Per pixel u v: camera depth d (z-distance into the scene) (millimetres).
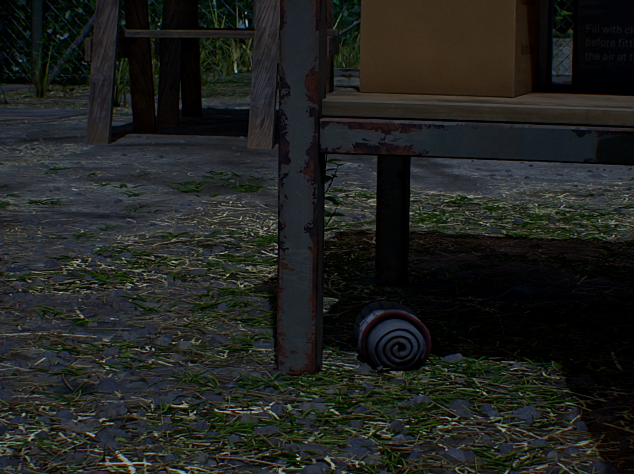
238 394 1412
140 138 4267
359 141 1441
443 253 2268
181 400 1386
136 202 2827
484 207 2822
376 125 1435
